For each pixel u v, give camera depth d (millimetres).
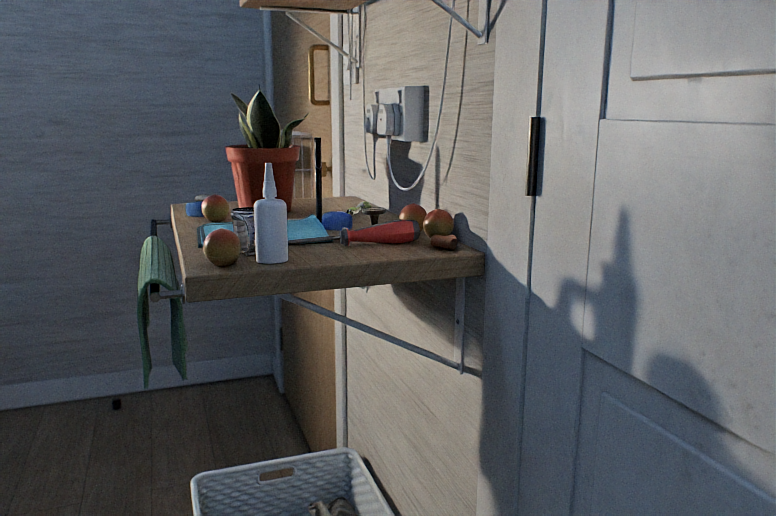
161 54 2323
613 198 621
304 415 2176
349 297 1527
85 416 2351
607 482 663
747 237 482
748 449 501
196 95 2393
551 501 765
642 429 608
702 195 519
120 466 2026
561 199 701
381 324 1313
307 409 2119
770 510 482
